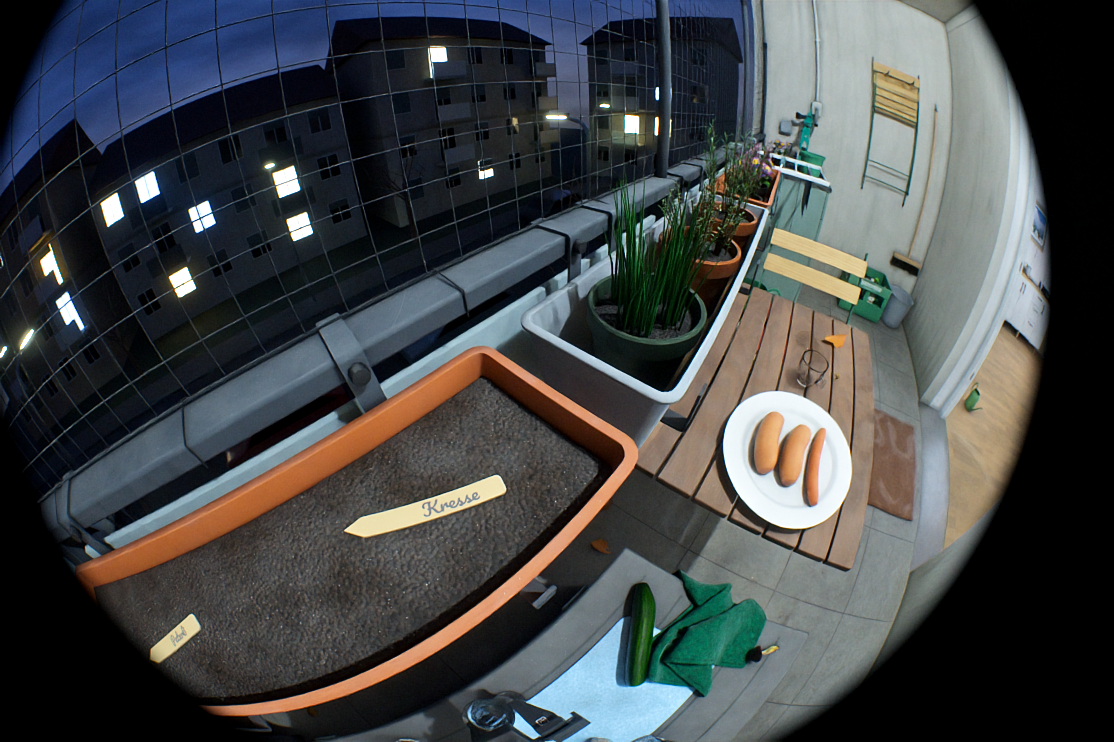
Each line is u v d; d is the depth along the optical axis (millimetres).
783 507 278
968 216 493
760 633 190
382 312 256
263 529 144
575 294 368
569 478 197
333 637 88
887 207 1274
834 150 1486
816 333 574
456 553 153
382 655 85
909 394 841
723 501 331
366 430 218
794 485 305
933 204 908
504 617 621
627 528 853
